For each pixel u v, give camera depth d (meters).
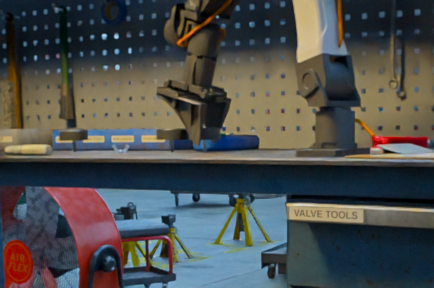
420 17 1.727
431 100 1.742
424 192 1.153
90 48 2.164
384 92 1.791
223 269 5.785
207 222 8.755
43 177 1.496
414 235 1.171
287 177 1.254
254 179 1.283
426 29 1.725
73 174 1.460
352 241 1.220
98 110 2.181
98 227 3.186
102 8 2.078
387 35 1.768
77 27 2.175
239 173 1.294
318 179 1.230
